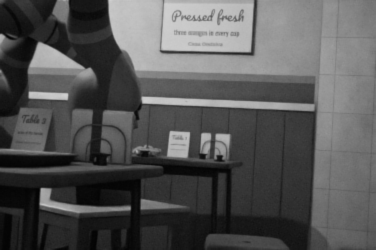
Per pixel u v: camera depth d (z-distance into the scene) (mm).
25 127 1401
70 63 3253
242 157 2989
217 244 1864
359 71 2892
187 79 3093
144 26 3167
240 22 3036
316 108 2932
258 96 3001
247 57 3028
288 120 2948
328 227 2879
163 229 3060
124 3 3202
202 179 3030
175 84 3106
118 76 1733
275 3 3013
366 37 2895
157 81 3130
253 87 3010
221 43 3051
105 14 1656
